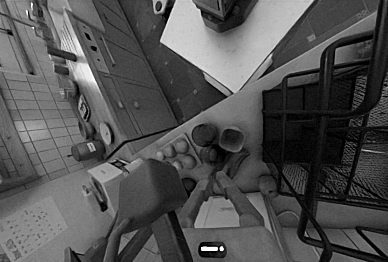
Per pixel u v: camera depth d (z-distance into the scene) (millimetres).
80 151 680
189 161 387
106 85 727
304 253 250
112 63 859
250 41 326
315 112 75
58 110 800
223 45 365
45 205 569
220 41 366
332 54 63
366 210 224
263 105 260
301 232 102
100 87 661
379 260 77
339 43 60
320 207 269
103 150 822
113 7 1206
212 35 372
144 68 1256
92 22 794
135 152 700
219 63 389
